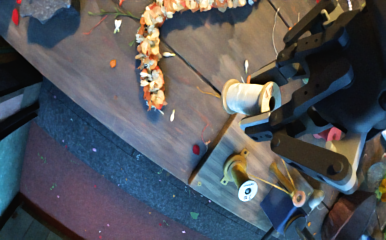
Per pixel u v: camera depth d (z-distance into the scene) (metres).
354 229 0.468
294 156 0.099
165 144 0.315
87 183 1.104
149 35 0.241
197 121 0.310
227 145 0.311
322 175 0.079
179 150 0.322
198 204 1.265
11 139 0.746
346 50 0.086
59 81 0.256
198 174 0.320
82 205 1.151
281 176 0.304
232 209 0.358
